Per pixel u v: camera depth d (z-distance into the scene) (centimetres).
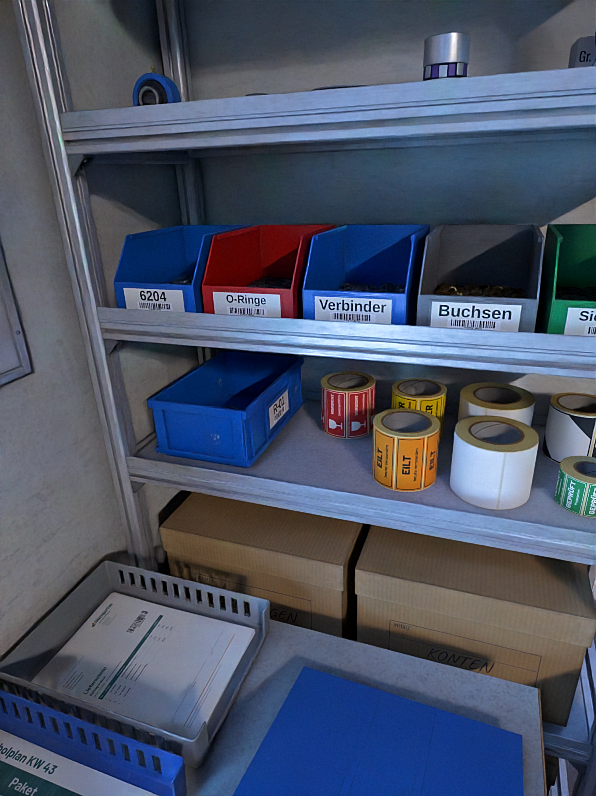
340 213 104.6
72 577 95.0
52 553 89.7
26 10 68.9
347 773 64.0
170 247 98.8
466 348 67.6
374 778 63.5
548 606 83.5
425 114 58.8
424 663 83.6
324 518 106.5
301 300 79.5
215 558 103.8
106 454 100.3
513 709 76.1
